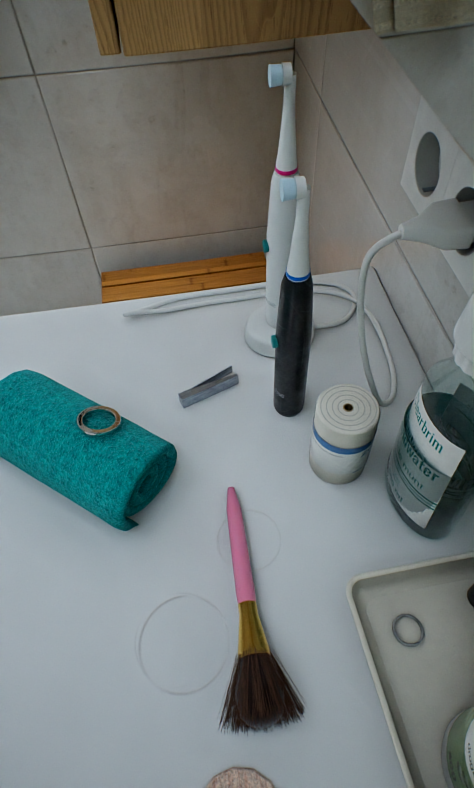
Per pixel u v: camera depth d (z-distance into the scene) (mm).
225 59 829
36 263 1059
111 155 914
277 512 440
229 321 574
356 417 396
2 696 369
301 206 330
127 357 548
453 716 349
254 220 1057
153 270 1055
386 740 345
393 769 337
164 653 380
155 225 1031
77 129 874
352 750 343
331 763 339
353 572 408
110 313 588
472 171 322
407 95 485
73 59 798
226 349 550
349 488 450
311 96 780
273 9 439
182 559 419
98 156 912
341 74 643
